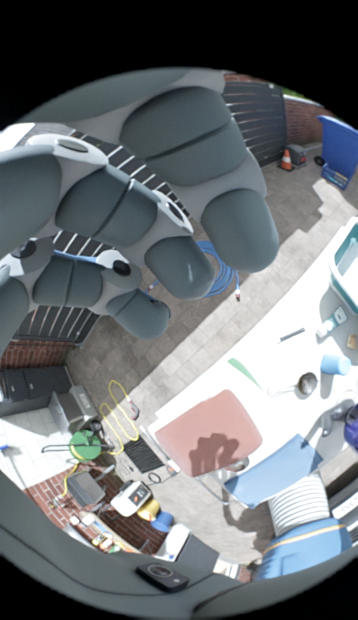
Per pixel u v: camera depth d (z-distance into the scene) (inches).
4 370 42.40
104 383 67.17
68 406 58.29
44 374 62.56
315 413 13.91
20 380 47.93
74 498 37.16
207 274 2.35
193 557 30.54
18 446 34.93
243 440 10.82
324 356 13.63
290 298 15.82
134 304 2.63
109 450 63.94
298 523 10.06
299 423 14.67
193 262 2.18
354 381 11.75
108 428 66.53
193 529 47.60
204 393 14.42
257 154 30.82
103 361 67.58
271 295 43.15
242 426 11.27
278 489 13.57
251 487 15.29
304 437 14.12
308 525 7.81
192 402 14.87
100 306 2.67
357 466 22.21
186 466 11.93
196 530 46.88
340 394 12.60
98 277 2.12
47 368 66.44
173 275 2.28
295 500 16.11
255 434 10.98
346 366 9.99
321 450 12.68
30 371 55.79
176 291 2.52
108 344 66.47
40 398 53.29
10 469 23.69
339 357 10.83
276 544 7.67
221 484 17.71
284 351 16.08
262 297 44.25
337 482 25.28
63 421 53.63
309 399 14.46
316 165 24.74
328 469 29.39
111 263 2.33
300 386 14.80
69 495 36.94
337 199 26.13
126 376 62.14
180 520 50.77
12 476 21.56
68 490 38.51
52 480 36.87
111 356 65.58
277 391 16.17
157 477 54.52
